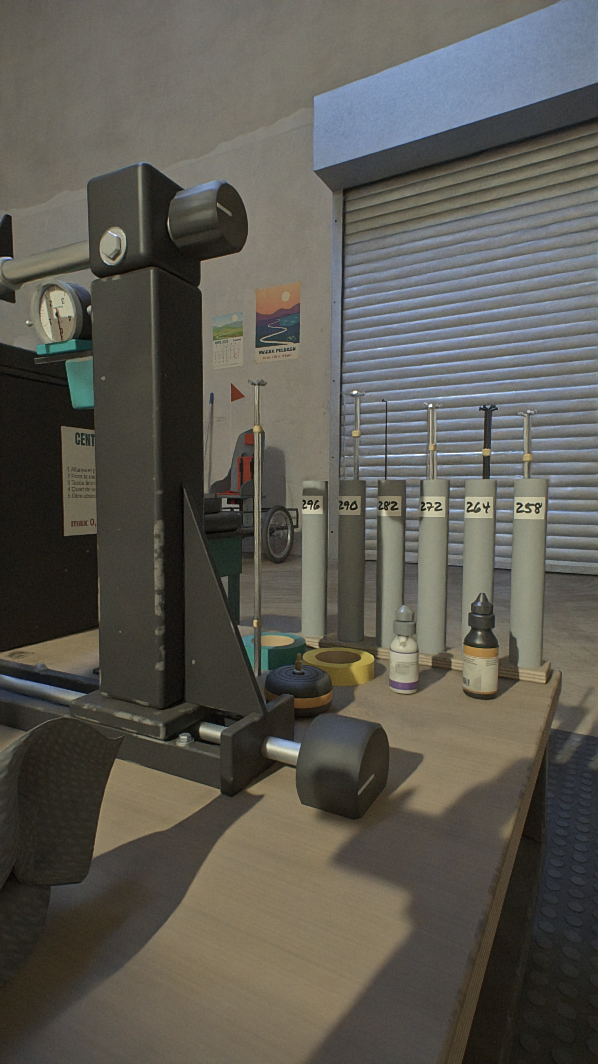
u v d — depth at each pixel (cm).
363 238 413.4
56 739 25.9
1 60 581.0
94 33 522.6
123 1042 20.4
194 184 482.6
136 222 37.9
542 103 324.7
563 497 357.7
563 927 67.2
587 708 134.9
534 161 359.3
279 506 398.1
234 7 454.4
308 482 69.7
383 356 408.7
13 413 68.5
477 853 30.8
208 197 36.4
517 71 327.1
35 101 563.1
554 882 74.5
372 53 405.4
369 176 394.9
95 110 528.3
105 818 33.8
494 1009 42.1
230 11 456.3
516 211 364.1
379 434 413.0
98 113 526.9
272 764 40.1
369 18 405.1
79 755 27.4
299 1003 21.9
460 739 44.7
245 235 39.2
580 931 66.7
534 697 54.0
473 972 23.7
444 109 346.4
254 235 458.6
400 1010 21.7
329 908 26.7
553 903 70.8
